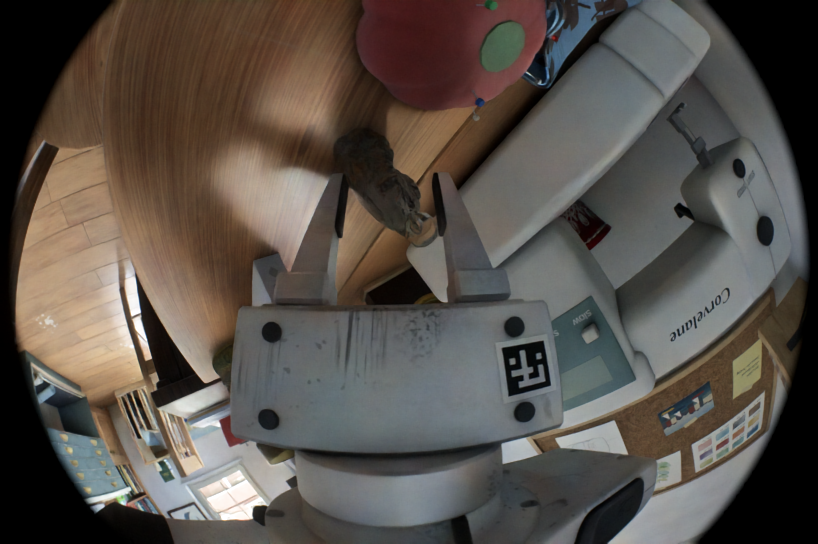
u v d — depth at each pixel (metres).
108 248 0.475
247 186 0.089
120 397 0.922
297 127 0.082
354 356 0.064
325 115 0.086
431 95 0.067
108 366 0.744
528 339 0.068
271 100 0.065
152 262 0.074
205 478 1.282
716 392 0.185
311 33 0.050
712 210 0.101
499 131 0.179
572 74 0.121
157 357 0.235
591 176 0.143
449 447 0.054
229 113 0.057
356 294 0.329
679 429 0.247
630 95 0.098
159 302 0.093
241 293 0.150
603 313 0.176
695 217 0.149
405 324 0.069
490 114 0.150
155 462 0.848
